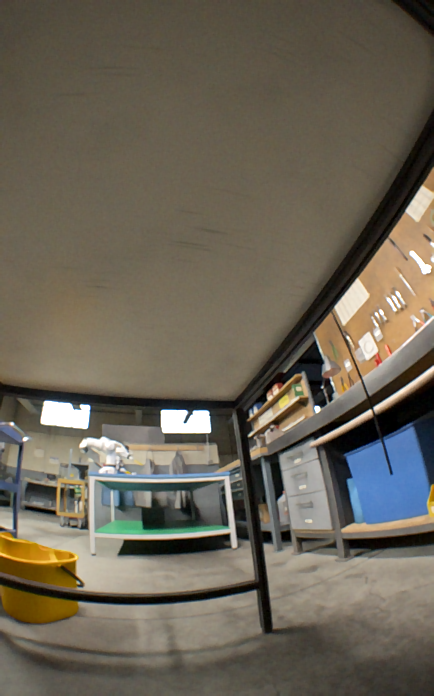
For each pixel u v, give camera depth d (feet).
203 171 0.930
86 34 0.359
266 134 0.800
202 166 0.910
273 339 1.987
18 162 0.718
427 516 1.987
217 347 2.003
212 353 2.065
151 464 13.136
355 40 0.385
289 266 1.402
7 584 1.044
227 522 8.710
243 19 0.382
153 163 0.875
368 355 6.427
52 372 2.098
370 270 6.479
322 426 4.151
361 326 6.848
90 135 0.722
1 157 0.668
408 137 0.713
